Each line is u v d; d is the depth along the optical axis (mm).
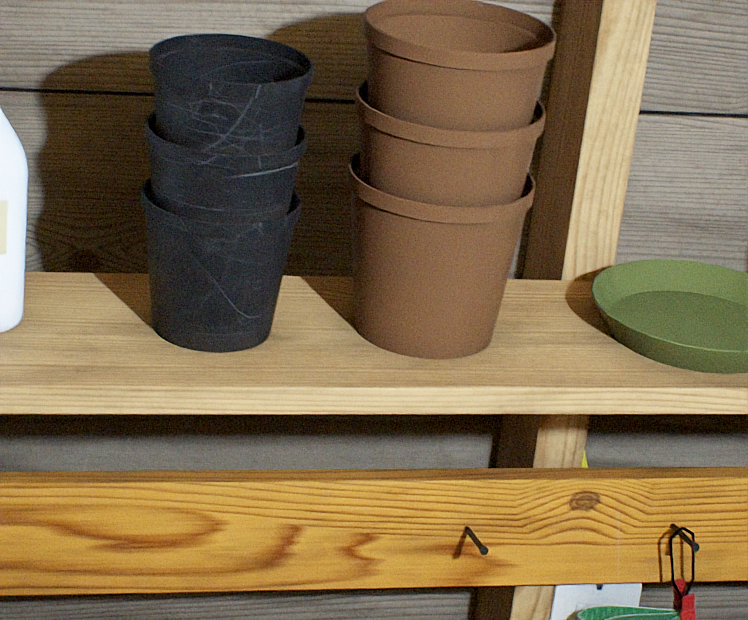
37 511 1387
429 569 1473
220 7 1380
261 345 1266
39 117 1386
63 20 1361
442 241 1231
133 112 1398
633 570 1511
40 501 1385
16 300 1237
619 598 1539
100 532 1404
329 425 1532
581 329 1341
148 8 1370
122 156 1409
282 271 1257
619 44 1354
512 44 1278
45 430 1485
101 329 1263
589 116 1372
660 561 1513
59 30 1363
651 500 1488
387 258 1248
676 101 1479
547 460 1479
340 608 1602
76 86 1382
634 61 1362
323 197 1453
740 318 1374
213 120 1181
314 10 1394
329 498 1431
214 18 1382
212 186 1197
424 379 1246
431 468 1566
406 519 1451
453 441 1560
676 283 1409
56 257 1430
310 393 1221
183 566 1429
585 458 1535
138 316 1286
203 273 1221
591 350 1312
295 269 1472
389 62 1205
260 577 1446
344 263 1478
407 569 1469
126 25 1371
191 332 1243
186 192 1204
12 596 1537
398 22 1275
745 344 1335
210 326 1239
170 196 1213
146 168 1417
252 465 1533
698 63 1470
